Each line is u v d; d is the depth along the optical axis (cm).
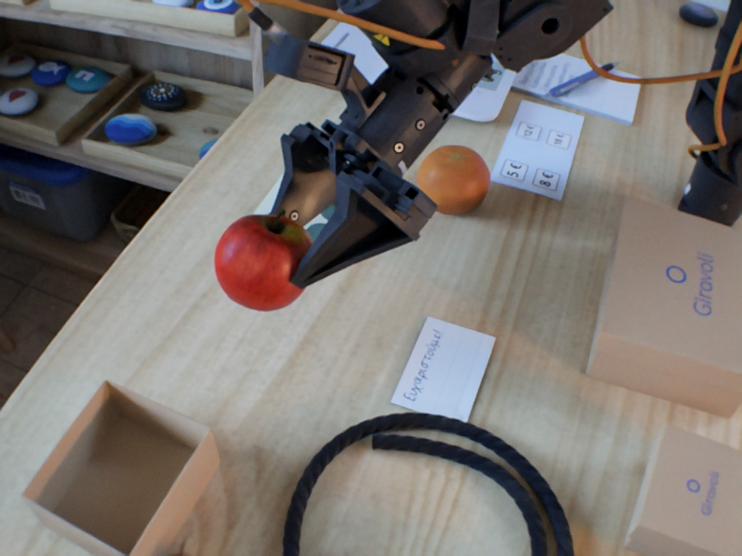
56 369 52.7
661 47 89.5
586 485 48.1
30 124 134.2
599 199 68.0
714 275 54.0
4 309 158.5
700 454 45.1
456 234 63.9
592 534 45.7
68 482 45.9
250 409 51.4
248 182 67.5
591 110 77.3
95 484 46.5
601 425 51.4
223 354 54.5
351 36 82.8
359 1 43.7
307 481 46.7
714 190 63.0
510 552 44.8
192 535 44.8
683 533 41.3
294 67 43.5
